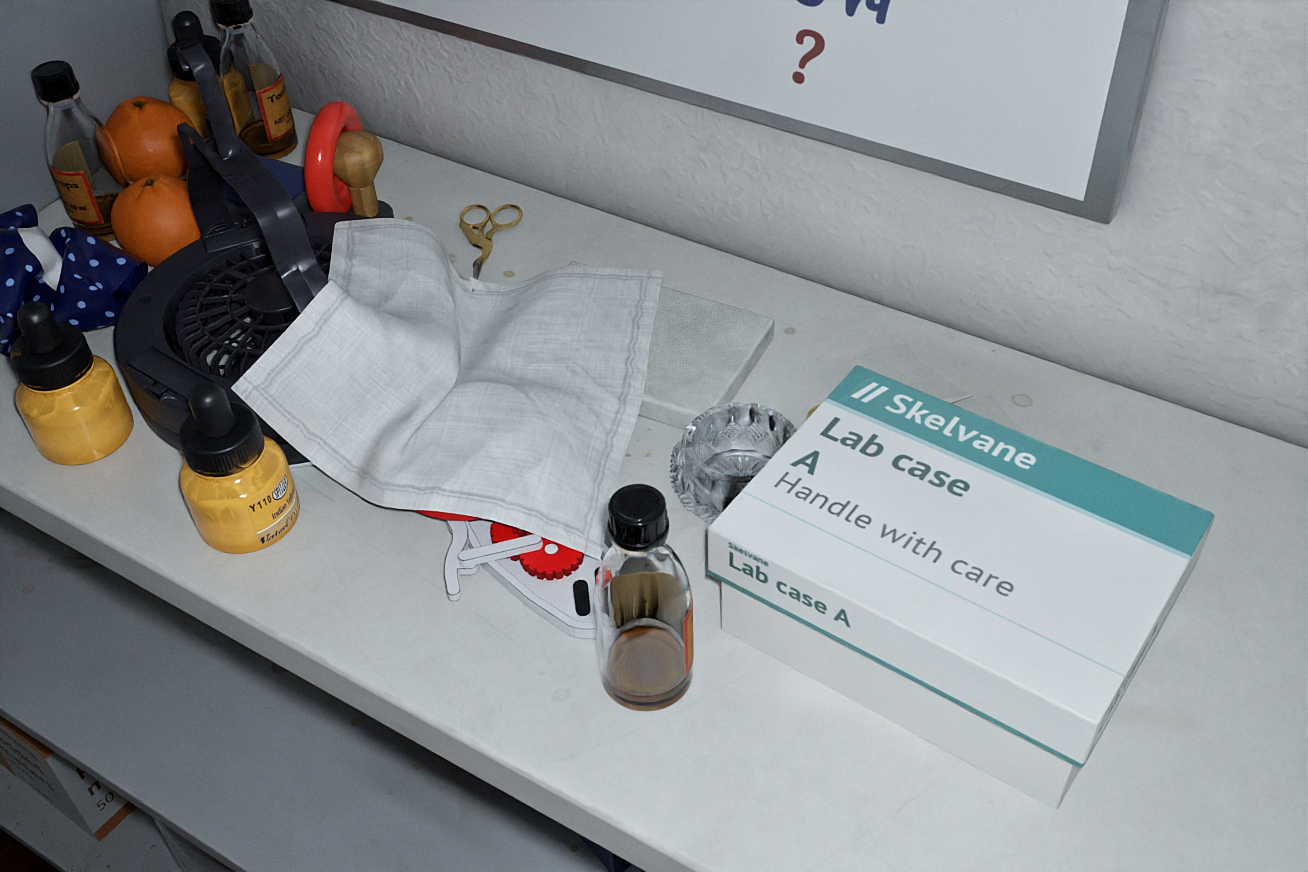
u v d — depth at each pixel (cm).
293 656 61.0
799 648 57.1
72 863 138.1
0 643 111.2
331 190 78.2
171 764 102.2
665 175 79.9
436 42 83.4
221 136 63.2
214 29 94.6
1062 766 51.0
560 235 82.3
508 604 61.4
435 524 65.2
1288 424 67.3
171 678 108.1
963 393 70.8
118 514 66.3
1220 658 58.0
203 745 103.4
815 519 55.2
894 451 58.0
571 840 96.6
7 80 79.6
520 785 56.0
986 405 70.1
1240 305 64.7
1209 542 62.8
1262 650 58.3
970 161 66.2
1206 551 62.4
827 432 58.9
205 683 107.7
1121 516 54.8
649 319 73.4
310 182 77.4
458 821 98.0
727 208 78.8
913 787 54.0
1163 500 55.4
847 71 66.8
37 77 76.2
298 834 97.6
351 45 87.8
